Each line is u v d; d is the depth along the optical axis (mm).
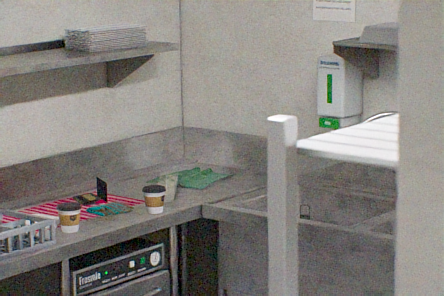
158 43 5099
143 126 5442
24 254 4134
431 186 898
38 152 4983
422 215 907
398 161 912
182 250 5623
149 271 4694
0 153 4830
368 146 1559
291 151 1549
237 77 5394
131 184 5179
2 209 4392
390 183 4966
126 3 5266
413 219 912
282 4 5174
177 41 5546
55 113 5029
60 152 5077
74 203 4458
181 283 5658
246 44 5331
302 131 5224
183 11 5522
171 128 5569
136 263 4629
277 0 5186
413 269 920
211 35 5445
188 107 5603
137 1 5316
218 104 5489
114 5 5212
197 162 5590
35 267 4153
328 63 4896
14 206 4787
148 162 5463
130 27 4964
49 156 5004
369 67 4875
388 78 4911
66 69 5046
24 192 4922
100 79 5202
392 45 4516
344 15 4984
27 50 4856
